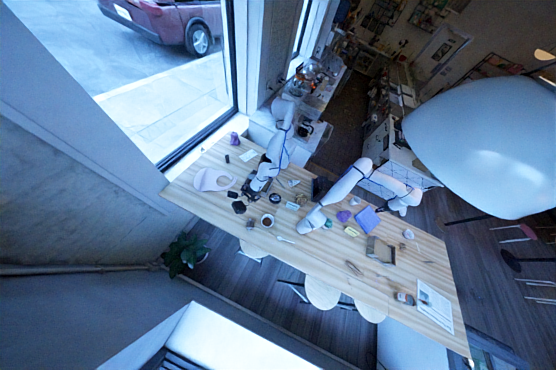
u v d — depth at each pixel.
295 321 1.613
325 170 2.890
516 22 4.300
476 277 2.526
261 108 1.937
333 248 1.087
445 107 0.514
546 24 4.151
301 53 3.107
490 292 2.446
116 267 0.932
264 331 1.231
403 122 0.660
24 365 0.326
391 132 2.527
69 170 0.595
